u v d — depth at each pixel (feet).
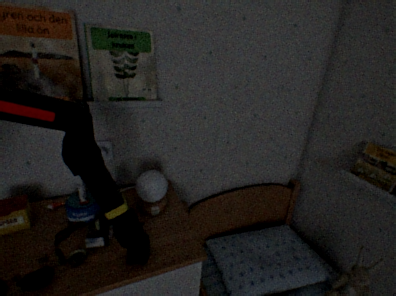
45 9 2.052
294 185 4.342
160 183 2.517
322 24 3.346
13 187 2.565
